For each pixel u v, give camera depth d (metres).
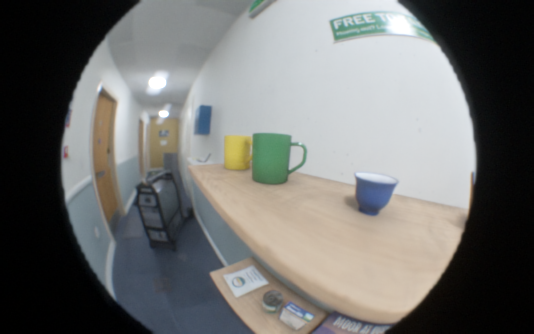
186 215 1.772
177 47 0.907
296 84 0.359
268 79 0.452
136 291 0.318
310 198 0.188
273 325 0.219
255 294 0.376
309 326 0.197
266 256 0.087
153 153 4.666
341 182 0.277
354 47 0.202
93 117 0.467
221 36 0.913
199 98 1.435
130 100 1.644
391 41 0.120
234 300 0.330
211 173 0.308
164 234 1.060
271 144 0.236
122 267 0.457
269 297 0.300
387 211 0.126
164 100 2.626
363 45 0.182
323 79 0.291
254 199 0.179
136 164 2.552
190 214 1.868
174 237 1.216
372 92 0.204
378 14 0.094
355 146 0.254
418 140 0.141
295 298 0.353
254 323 0.226
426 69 0.078
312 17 0.256
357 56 0.205
